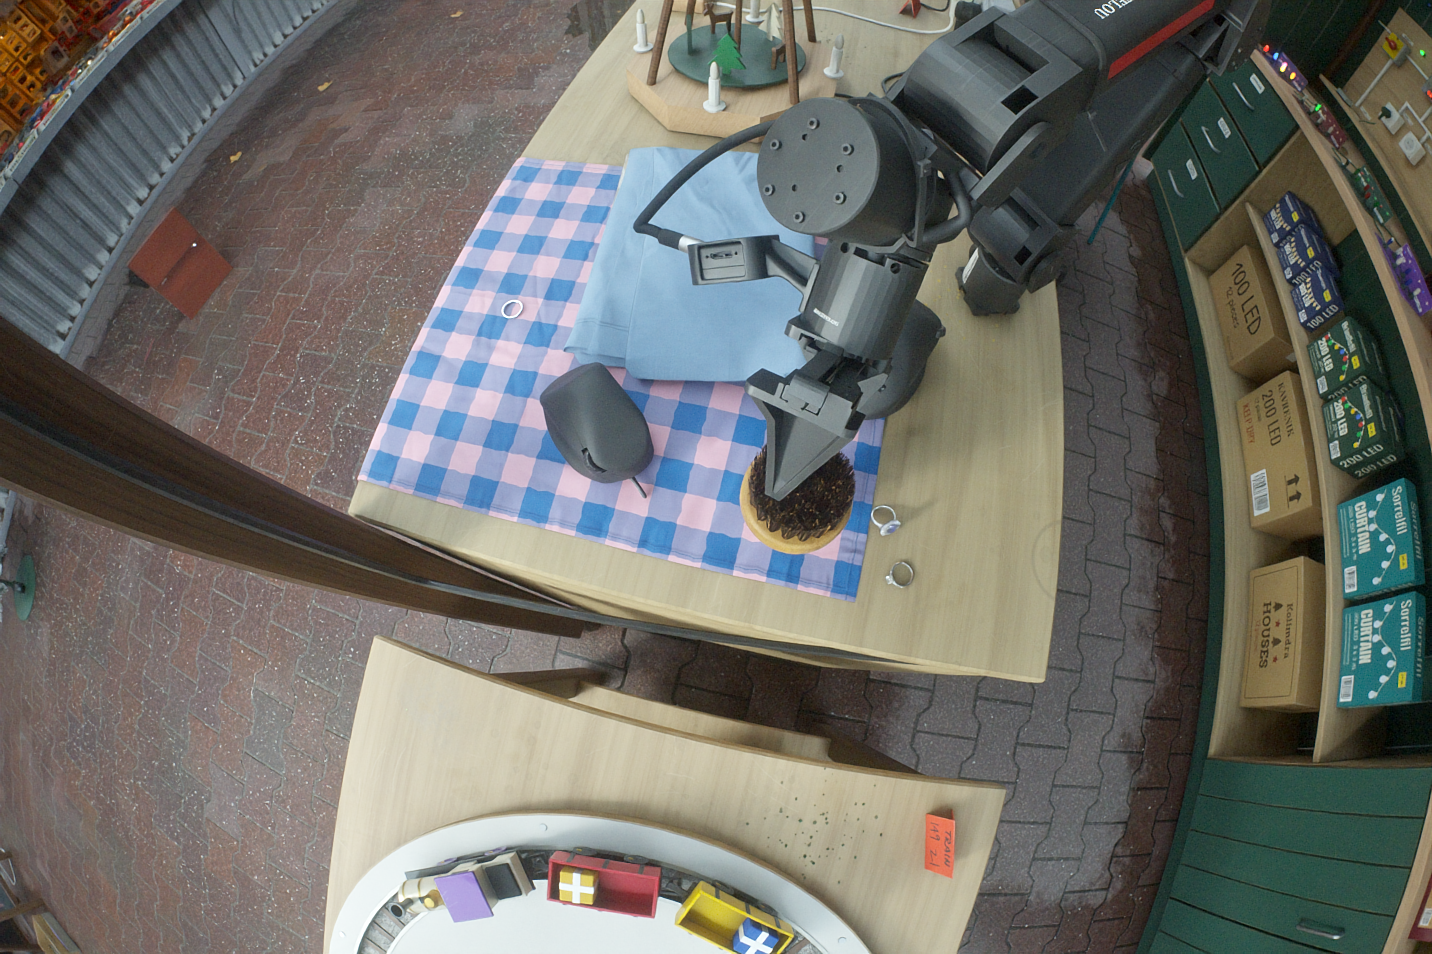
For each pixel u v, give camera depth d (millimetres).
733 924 394
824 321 293
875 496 449
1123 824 1078
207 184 1800
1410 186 565
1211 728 1079
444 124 1779
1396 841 316
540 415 467
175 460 203
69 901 796
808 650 454
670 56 551
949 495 449
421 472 453
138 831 990
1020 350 492
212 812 1055
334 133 1817
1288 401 1061
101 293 1646
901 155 204
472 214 1618
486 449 459
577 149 567
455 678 499
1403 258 565
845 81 614
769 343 458
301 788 1107
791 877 443
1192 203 1401
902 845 452
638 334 469
